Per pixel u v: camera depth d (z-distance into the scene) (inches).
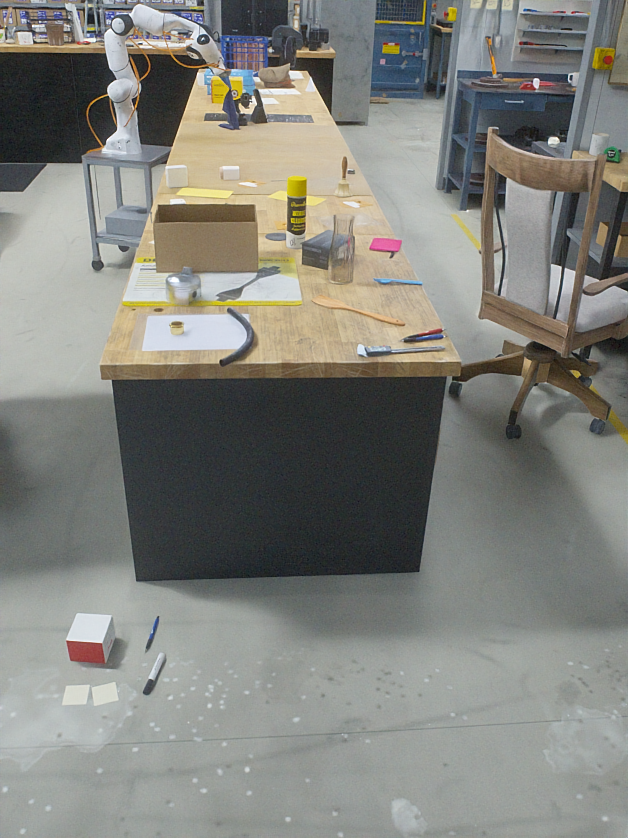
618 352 153.35
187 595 92.31
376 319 85.82
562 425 128.70
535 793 71.76
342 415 83.81
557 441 124.41
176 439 83.63
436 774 73.19
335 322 84.75
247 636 87.18
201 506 88.73
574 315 114.42
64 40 254.29
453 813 69.84
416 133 330.37
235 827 68.02
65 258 187.27
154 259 99.24
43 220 211.94
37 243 195.86
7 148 261.97
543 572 97.88
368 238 109.61
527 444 123.33
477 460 118.97
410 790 71.68
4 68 248.68
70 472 112.58
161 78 254.62
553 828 68.84
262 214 117.60
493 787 72.18
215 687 81.00
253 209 100.24
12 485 109.41
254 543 92.33
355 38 320.59
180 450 84.43
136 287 91.08
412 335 81.65
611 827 69.03
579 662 85.48
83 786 70.77
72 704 78.33
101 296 168.07
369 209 121.83
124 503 106.88
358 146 304.14
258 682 81.76
